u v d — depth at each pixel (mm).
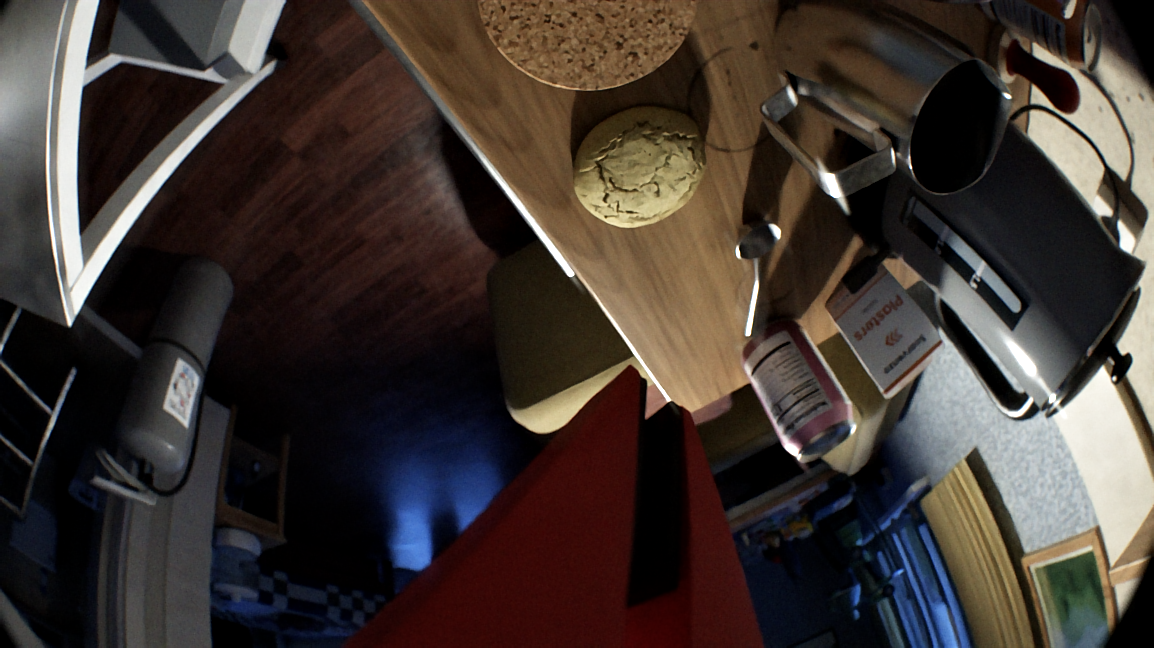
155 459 724
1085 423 274
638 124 220
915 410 952
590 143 223
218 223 1030
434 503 2463
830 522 1707
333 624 2554
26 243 173
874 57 140
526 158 231
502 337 1008
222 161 916
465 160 1114
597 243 281
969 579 628
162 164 394
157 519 947
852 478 1292
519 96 206
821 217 303
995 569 515
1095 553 210
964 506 665
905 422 1046
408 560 3202
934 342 285
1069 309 128
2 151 114
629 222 261
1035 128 260
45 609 954
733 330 376
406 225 1207
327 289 1289
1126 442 179
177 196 927
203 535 1079
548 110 214
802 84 195
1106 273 104
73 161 189
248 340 1345
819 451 333
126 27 385
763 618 2689
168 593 821
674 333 360
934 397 812
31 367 1057
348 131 977
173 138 430
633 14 178
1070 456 324
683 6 177
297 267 1207
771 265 329
